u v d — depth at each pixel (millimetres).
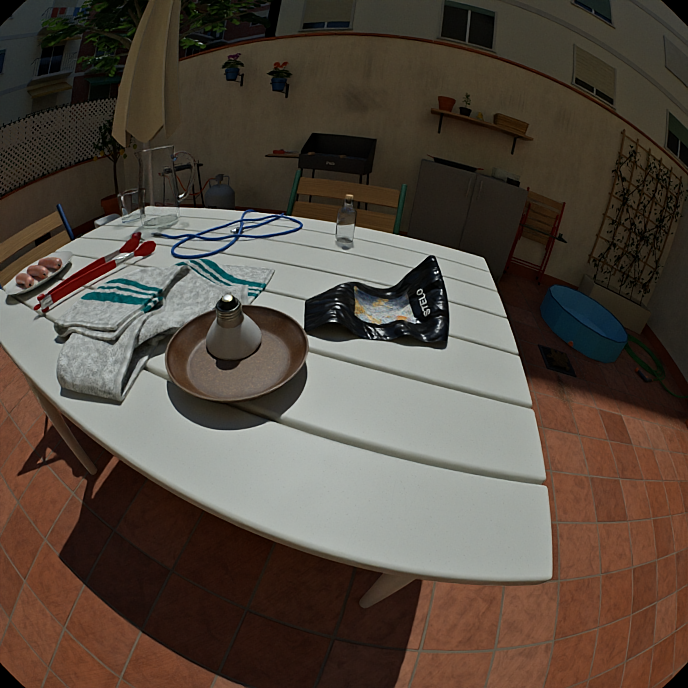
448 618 578
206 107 2415
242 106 2371
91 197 2711
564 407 1301
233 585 617
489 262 2329
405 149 2348
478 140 2099
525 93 1656
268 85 2190
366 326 376
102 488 735
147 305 311
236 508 186
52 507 592
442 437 257
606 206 1959
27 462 667
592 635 374
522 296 2320
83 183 2478
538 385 1423
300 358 297
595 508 828
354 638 534
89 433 206
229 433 236
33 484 615
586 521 789
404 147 2339
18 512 488
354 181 2660
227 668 399
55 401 216
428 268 406
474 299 483
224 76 2158
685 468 875
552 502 880
